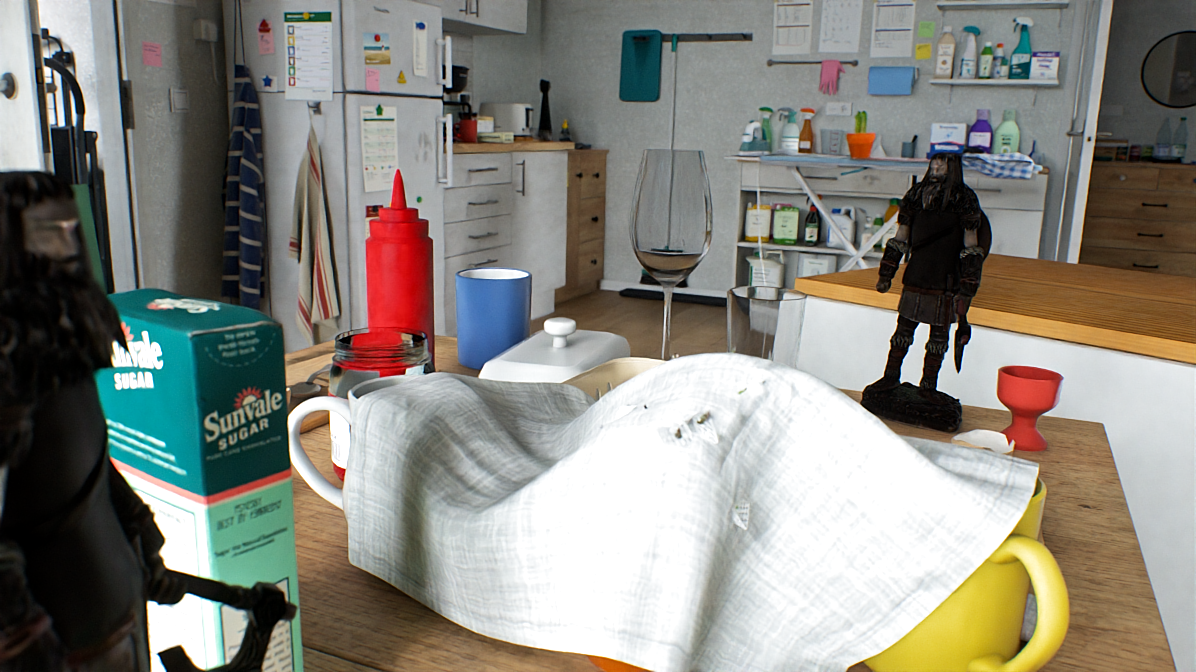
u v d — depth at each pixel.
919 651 0.414
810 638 0.439
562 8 5.560
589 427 0.486
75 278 0.222
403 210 0.748
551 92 5.695
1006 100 4.690
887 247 0.819
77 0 3.322
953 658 0.409
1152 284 1.414
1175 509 0.998
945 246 0.780
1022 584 0.409
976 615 0.404
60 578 0.221
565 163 4.848
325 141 3.286
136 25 3.064
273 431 0.352
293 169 3.368
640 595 0.378
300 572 0.520
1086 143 3.801
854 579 0.421
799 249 4.892
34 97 1.817
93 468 0.230
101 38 3.068
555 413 0.629
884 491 0.409
